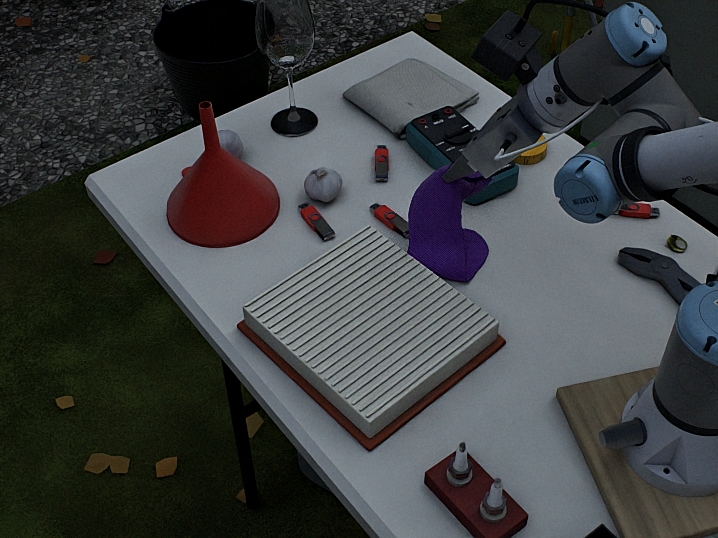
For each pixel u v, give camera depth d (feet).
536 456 3.143
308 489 5.815
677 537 2.869
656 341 3.476
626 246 3.829
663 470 2.965
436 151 4.110
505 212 3.989
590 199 2.677
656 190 2.611
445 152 4.075
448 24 9.533
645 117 2.799
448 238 3.701
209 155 3.795
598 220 2.708
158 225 3.986
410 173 4.182
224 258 3.837
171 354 6.596
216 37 8.783
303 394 3.347
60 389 6.402
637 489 2.988
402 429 3.233
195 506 5.749
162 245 3.899
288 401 3.327
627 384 3.280
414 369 3.240
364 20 9.619
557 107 3.055
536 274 3.731
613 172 2.633
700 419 2.761
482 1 9.837
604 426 3.160
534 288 3.678
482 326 3.366
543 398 3.309
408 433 3.221
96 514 5.723
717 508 2.931
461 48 9.218
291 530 5.620
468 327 3.365
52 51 9.375
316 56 9.174
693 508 2.934
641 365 3.399
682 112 2.847
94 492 5.831
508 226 3.928
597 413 3.198
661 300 3.617
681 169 2.472
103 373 6.491
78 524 5.676
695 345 2.592
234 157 3.888
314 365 3.261
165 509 5.738
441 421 3.252
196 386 6.395
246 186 3.878
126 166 4.268
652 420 2.914
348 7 9.807
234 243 3.887
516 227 3.923
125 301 6.961
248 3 8.499
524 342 3.489
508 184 4.038
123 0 10.041
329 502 5.748
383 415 3.143
